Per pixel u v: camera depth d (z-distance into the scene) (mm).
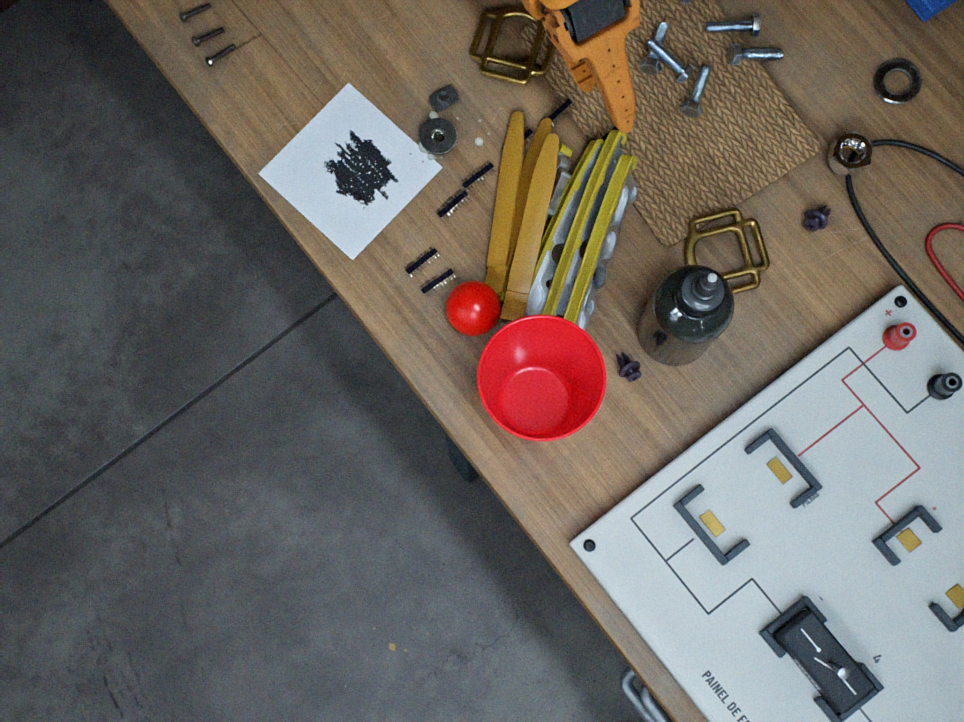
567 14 684
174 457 1757
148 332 1788
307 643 1711
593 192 849
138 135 1838
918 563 814
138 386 1775
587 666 1699
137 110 1844
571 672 1698
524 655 1703
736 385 851
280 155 885
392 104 890
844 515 819
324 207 878
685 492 824
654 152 876
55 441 1765
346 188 879
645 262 867
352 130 887
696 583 814
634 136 878
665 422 848
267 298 1794
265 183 882
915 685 801
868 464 825
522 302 842
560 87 885
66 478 1756
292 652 1710
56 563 1736
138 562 1734
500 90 890
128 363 1781
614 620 827
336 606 1719
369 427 1759
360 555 1730
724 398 850
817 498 822
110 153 1834
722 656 806
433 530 1733
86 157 1834
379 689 1699
